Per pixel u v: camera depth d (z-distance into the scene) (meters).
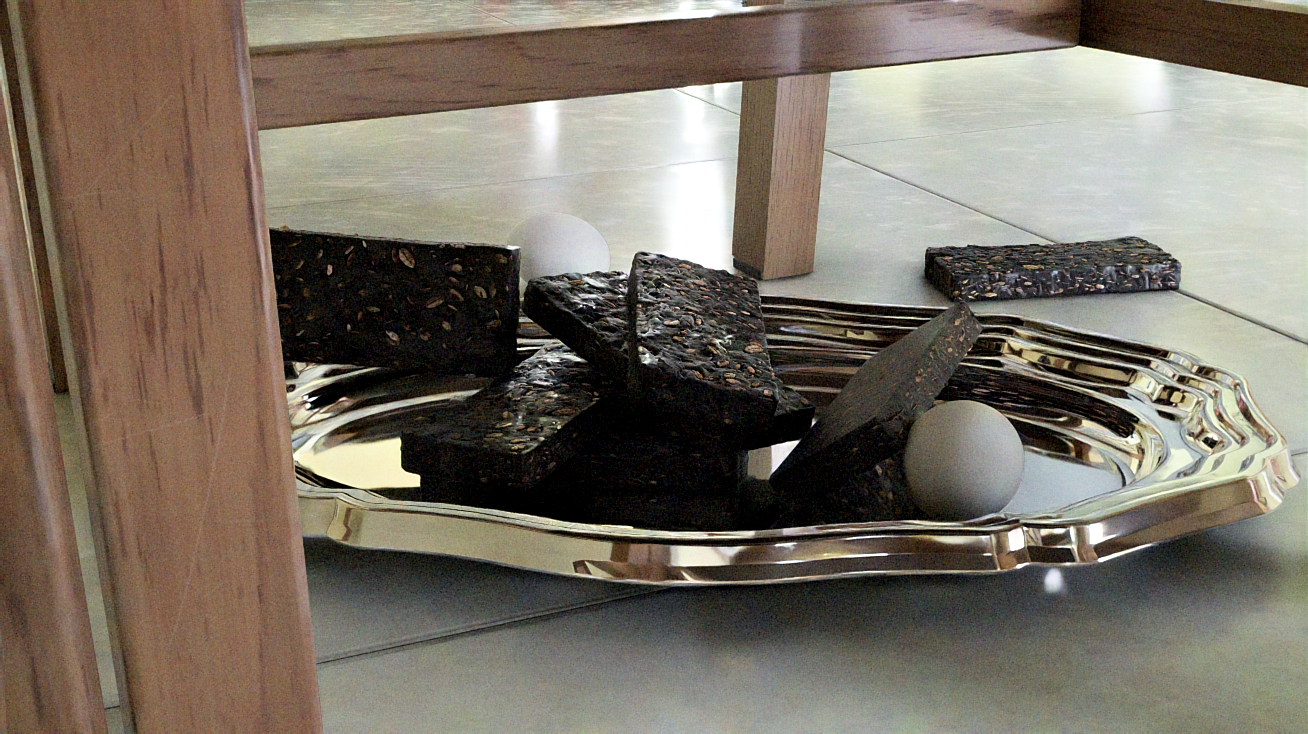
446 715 0.455
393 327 0.638
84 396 0.262
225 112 0.257
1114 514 0.505
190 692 0.286
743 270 0.874
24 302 0.177
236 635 0.287
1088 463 0.616
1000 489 0.539
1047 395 0.658
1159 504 0.513
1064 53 1.590
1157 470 0.568
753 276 0.864
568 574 0.495
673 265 0.669
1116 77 1.451
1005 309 0.804
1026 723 0.446
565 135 1.243
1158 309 0.800
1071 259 0.834
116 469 0.268
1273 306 0.801
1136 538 0.506
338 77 0.484
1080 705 0.454
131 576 0.275
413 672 0.478
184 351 0.266
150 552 0.275
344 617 0.511
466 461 0.560
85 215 0.253
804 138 0.828
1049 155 1.144
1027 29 0.592
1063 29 0.599
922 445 0.544
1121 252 0.843
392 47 0.489
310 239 0.639
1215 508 0.522
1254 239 0.921
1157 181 1.062
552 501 0.591
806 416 0.611
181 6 0.249
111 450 0.266
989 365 0.676
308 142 1.236
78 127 0.248
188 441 0.272
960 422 0.539
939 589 0.522
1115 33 0.592
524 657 0.485
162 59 0.250
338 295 0.640
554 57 0.513
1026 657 0.480
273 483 0.281
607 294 0.660
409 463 0.571
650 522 0.573
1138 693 0.459
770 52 0.547
